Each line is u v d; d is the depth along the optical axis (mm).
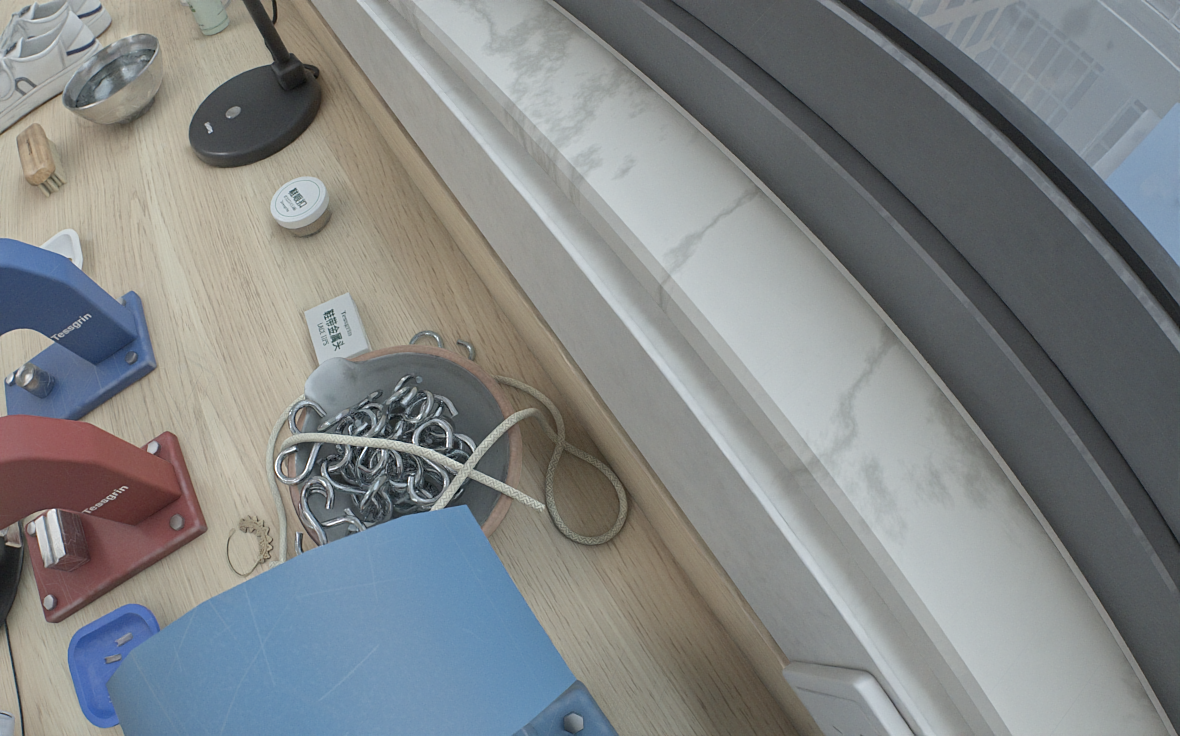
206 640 135
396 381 376
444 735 140
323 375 360
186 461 397
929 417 203
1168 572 138
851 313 221
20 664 321
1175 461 132
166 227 492
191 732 127
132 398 418
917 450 198
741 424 226
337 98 560
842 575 201
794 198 236
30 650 327
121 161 535
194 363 431
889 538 184
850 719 208
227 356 434
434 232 483
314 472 343
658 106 269
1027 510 187
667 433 267
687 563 351
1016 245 160
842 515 192
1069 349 158
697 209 241
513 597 193
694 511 291
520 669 169
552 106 268
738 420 227
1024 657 164
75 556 330
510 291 390
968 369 194
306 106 532
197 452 400
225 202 502
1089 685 157
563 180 259
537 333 385
